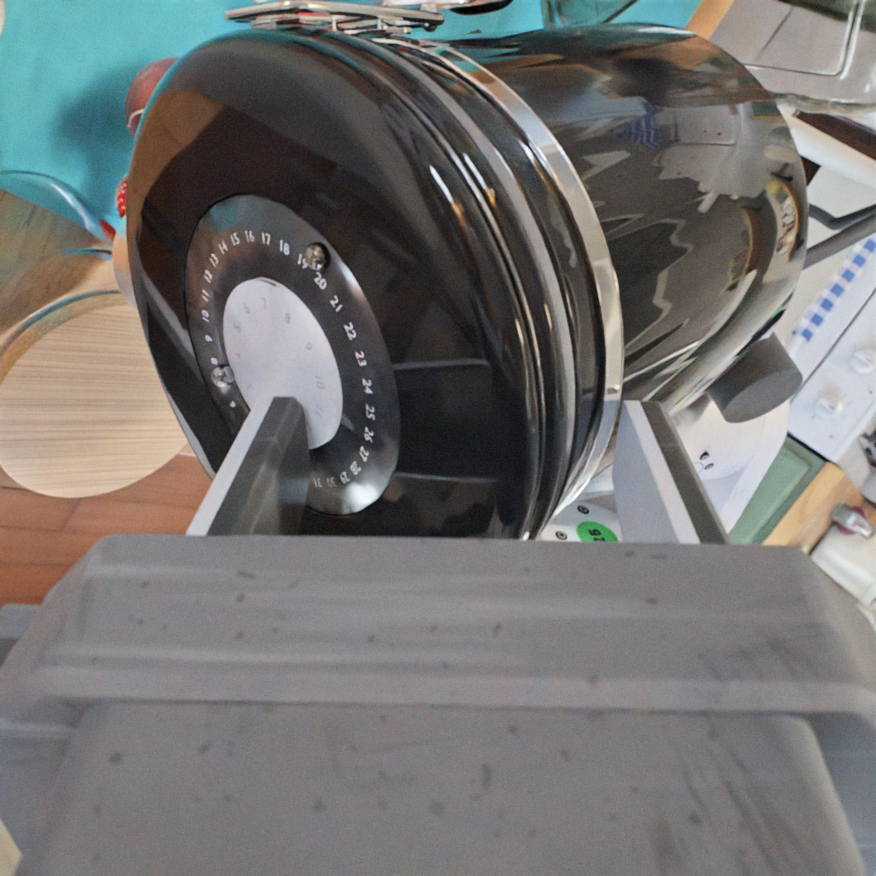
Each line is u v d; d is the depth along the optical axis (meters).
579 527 0.418
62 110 0.361
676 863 0.072
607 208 0.152
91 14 0.345
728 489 0.382
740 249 0.190
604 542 0.102
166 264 0.182
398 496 0.157
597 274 0.146
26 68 0.341
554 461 0.141
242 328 0.169
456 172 0.123
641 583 0.097
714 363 0.203
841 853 0.073
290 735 0.083
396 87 0.130
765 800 0.077
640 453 0.146
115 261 0.218
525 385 0.128
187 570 0.098
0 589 1.499
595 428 0.159
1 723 0.090
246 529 0.124
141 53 0.370
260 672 0.086
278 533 0.143
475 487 0.141
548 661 0.087
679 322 0.173
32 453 0.313
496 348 0.126
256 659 0.087
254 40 0.136
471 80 0.146
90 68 0.358
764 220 0.198
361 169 0.129
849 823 0.097
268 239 0.153
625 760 0.080
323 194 0.137
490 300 0.123
